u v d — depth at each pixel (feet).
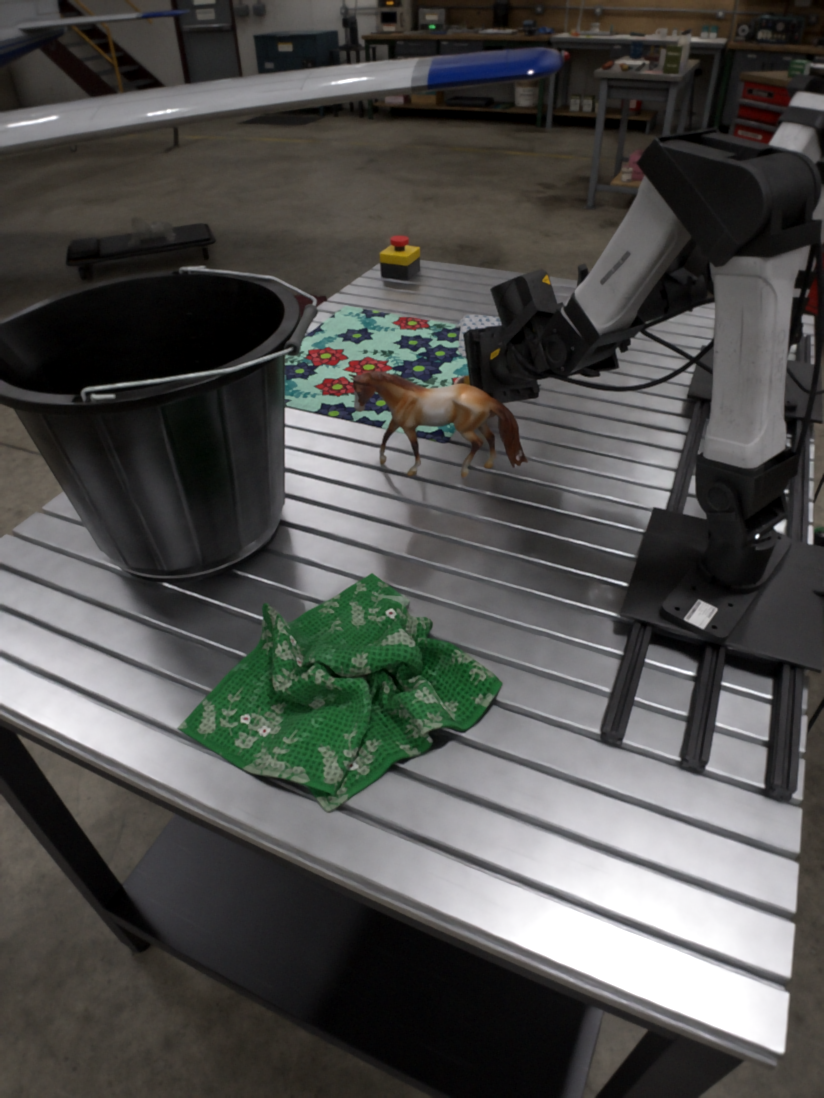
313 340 4.261
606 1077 3.805
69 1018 4.085
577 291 2.365
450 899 1.727
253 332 2.731
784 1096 3.677
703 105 25.076
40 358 2.537
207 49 31.383
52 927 4.507
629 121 26.409
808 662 2.155
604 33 23.750
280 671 2.151
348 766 1.973
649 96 15.228
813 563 2.502
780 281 1.852
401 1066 3.259
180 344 2.864
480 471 3.185
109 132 10.257
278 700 2.197
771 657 2.187
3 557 2.782
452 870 1.784
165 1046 3.975
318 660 2.113
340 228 16.221
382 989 3.528
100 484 2.240
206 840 4.175
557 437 3.351
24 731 2.353
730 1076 3.771
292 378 3.883
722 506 2.200
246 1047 3.971
